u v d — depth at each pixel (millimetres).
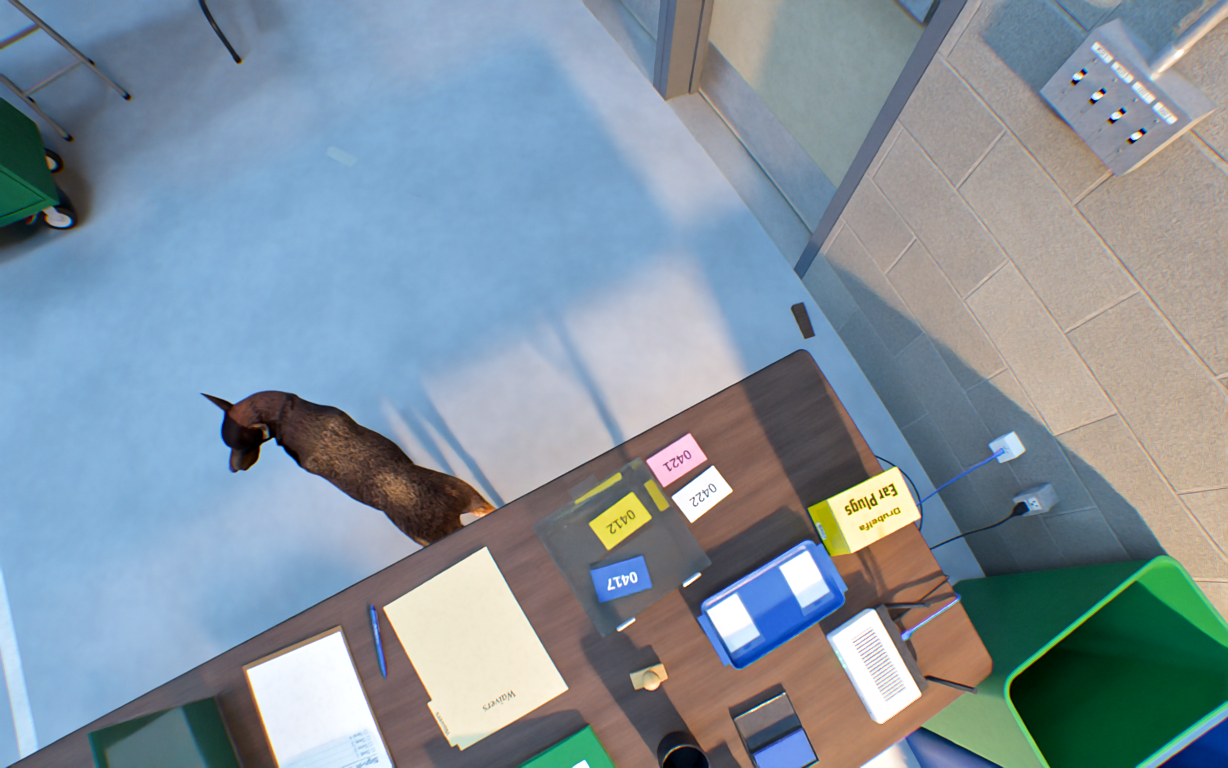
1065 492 1304
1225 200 766
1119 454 1112
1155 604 1125
